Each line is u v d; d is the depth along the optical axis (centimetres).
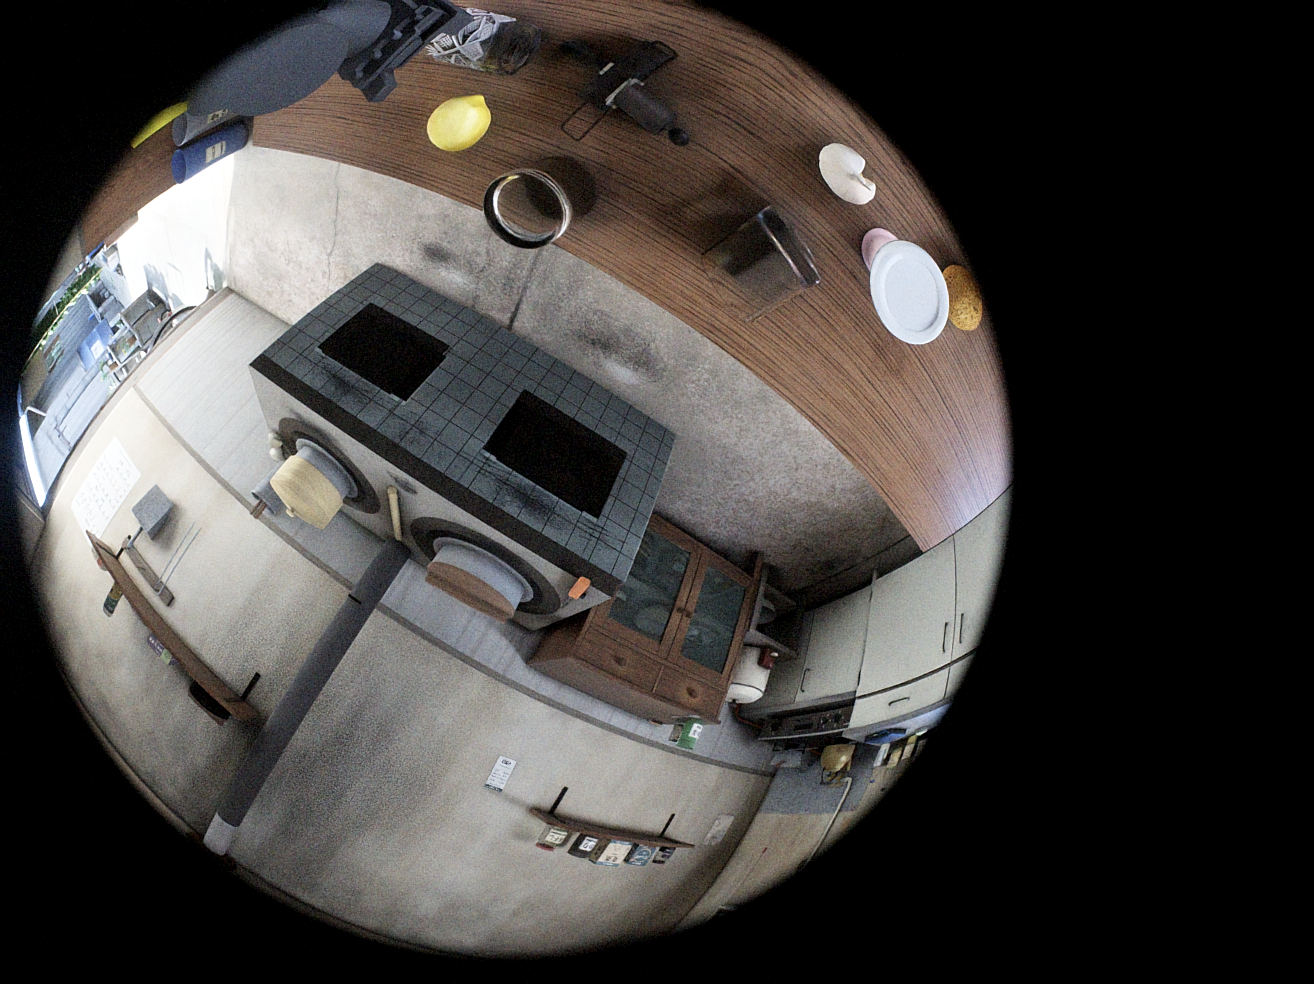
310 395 115.6
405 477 114.5
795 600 180.2
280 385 114.3
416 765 130.9
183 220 178.1
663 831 131.1
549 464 124.5
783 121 20.0
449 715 145.1
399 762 129.7
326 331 127.9
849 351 33.1
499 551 121.4
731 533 169.8
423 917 84.7
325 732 127.4
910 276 17.1
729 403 125.7
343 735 129.1
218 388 180.4
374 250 145.3
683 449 150.3
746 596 156.0
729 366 116.2
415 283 148.6
